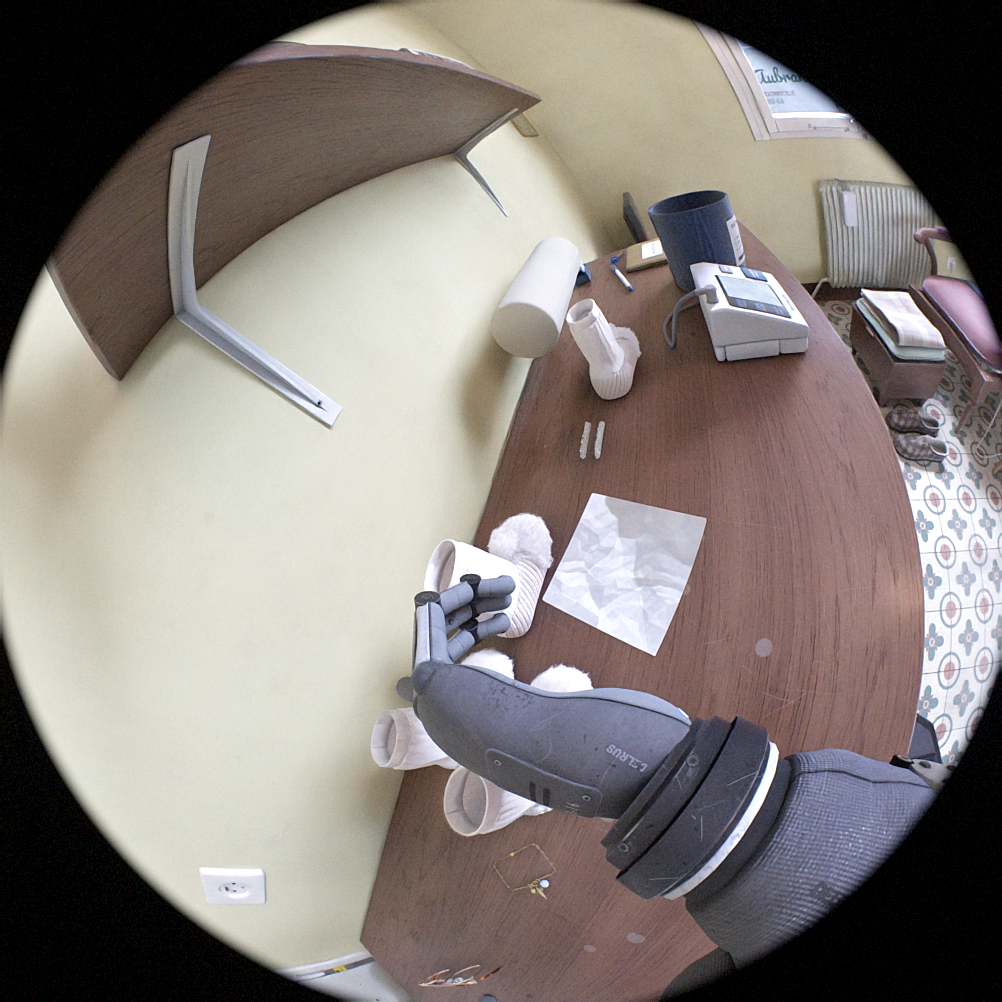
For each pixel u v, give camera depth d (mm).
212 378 152
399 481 297
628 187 850
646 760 57
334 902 126
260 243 153
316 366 223
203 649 141
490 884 137
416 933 107
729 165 527
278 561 201
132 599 100
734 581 177
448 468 348
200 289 124
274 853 115
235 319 157
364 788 224
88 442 72
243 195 81
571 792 61
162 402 121
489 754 76
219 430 162
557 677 198
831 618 118
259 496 190
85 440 70
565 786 62
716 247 238
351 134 104
